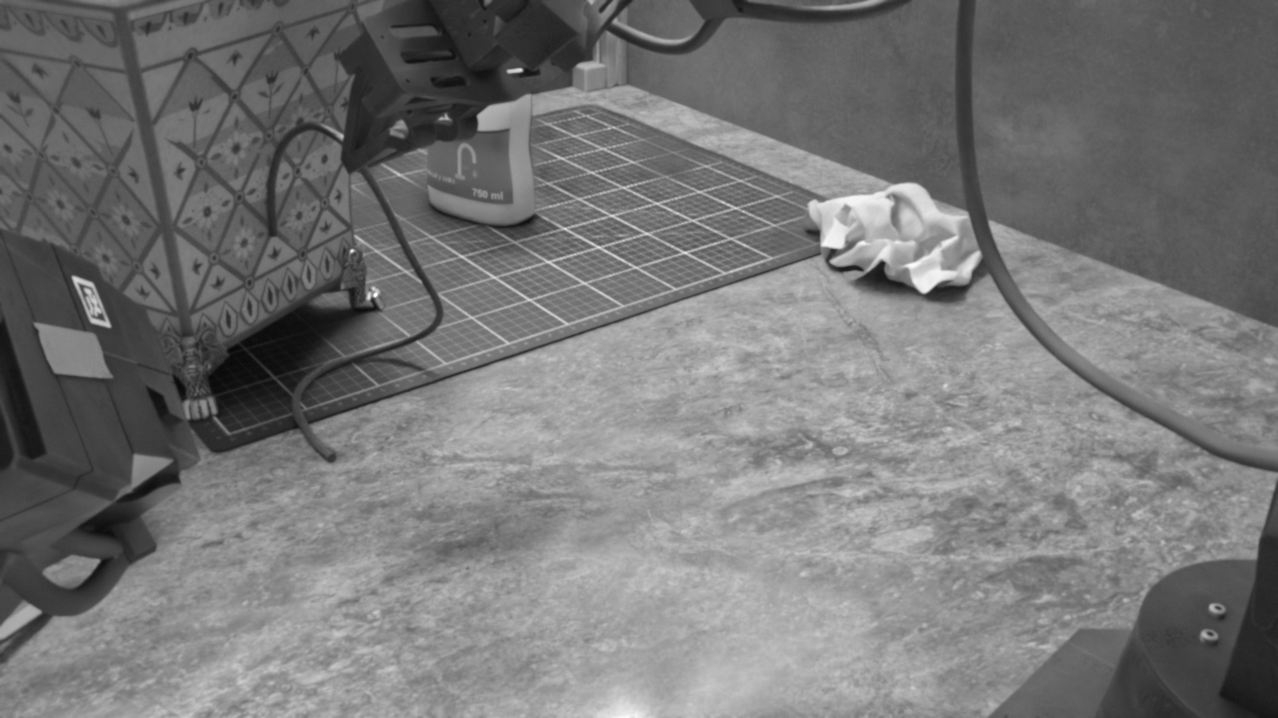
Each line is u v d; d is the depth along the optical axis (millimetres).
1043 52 976
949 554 646
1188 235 921
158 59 639
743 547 649
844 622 597
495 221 1030
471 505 681
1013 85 1007
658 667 568
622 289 928
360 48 591
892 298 924
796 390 799
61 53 643
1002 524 670
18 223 766
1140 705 462
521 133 1006
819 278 955
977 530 665
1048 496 694
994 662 573
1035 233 1031
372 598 609
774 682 560
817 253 992
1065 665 559
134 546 347
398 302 904
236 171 739
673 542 653
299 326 867
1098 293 936
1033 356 844
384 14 602
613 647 580
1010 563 640
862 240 974
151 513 671
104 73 639
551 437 744
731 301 916
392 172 1152
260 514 671
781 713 543
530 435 746
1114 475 714
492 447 734
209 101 692
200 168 709
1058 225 1011
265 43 711
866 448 737
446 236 1016
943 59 1056
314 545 647
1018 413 776
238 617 596
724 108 1305
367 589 616
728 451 733
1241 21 844
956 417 770
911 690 557
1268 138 852
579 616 599
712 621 597
